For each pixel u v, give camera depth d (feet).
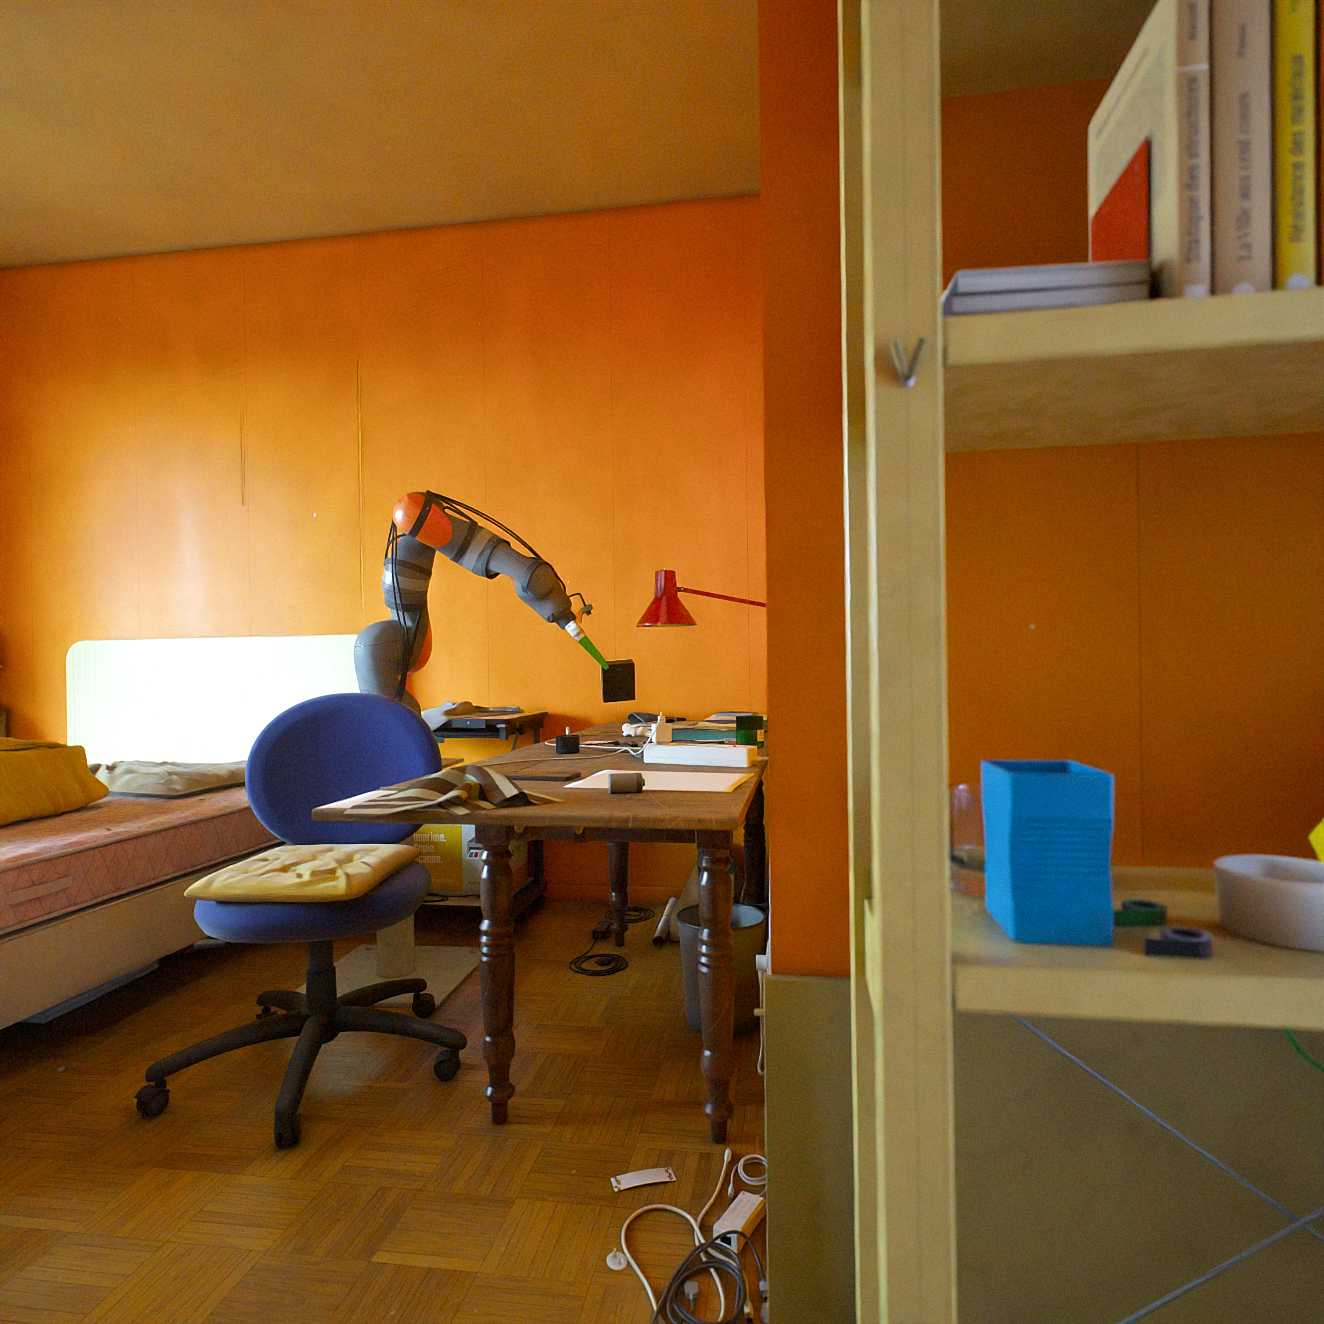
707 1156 5.253
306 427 11.485
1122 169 2.090
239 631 11.656
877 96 1.810
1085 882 1.927
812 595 3.034
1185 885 2.410
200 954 9.139
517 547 11.023
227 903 5.784
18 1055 6.804
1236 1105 2.756
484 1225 4.640
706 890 5.335
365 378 11.346
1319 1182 2.706
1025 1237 2.831
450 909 9.761
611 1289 4.152
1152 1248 2.770
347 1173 5.137
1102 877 1.923
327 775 7.166
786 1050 2.988
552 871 10.968
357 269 11.357
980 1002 1.792
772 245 3.051
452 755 11.177
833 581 3.022
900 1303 1.813
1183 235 1.798
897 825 1.810
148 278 11.849
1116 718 2.876
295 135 9.263
